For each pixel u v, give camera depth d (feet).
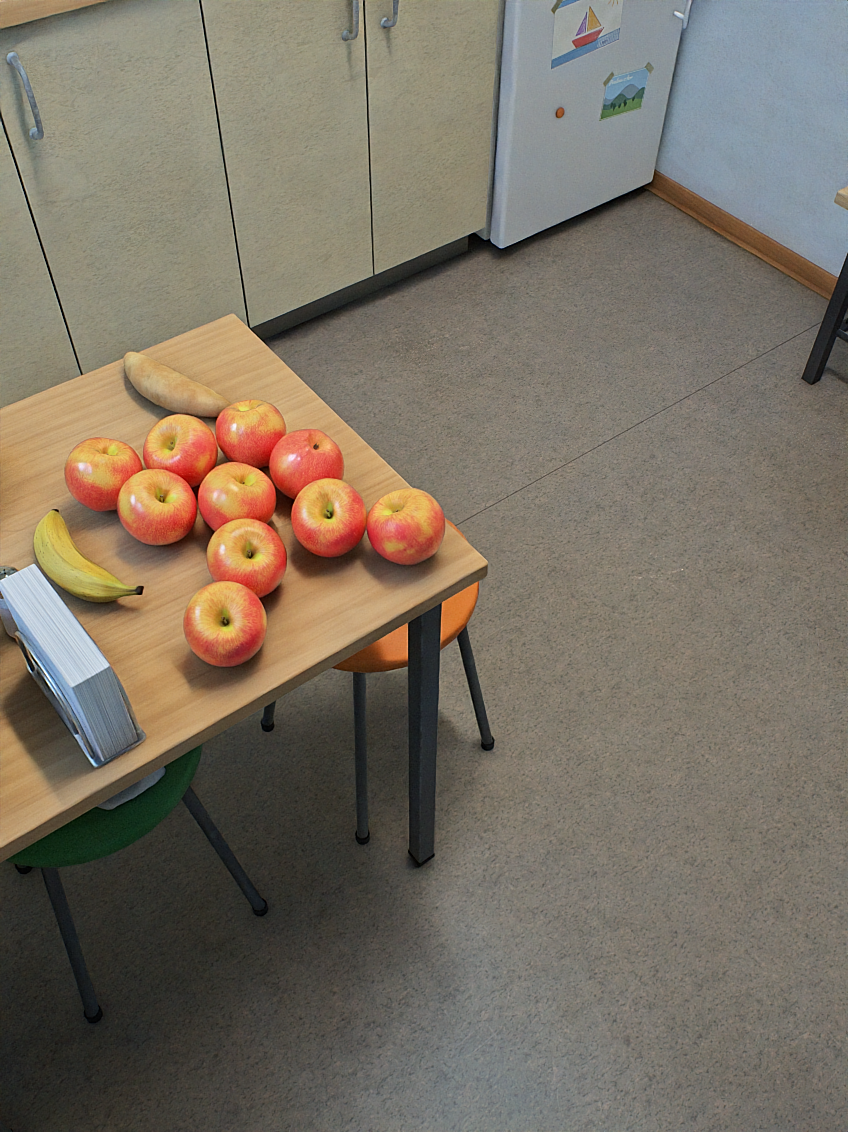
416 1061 5.041
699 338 8.536
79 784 3.228
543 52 7.996
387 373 8.259
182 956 5.355
